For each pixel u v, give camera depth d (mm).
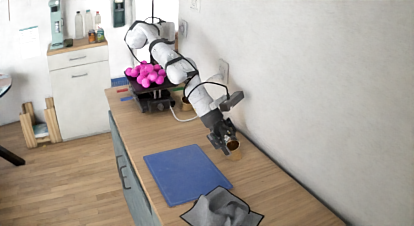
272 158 1151
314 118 913
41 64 2535
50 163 2298
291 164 1055
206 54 1480
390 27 627
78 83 2464
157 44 1115
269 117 1118
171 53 1088
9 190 1880
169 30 1580
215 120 1069
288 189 977
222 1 1253
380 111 700
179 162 1066
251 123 1235
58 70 2313
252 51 1132
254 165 1089
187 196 911
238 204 877
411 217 651
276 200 928
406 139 645
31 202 1831
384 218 729
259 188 977
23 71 2442
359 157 783
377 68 684
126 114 1376
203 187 955
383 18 637
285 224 835
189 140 1213
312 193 981
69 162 2353
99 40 2466
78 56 2374
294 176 1052
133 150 1119
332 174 885
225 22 1264
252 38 1115
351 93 771
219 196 921
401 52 616
